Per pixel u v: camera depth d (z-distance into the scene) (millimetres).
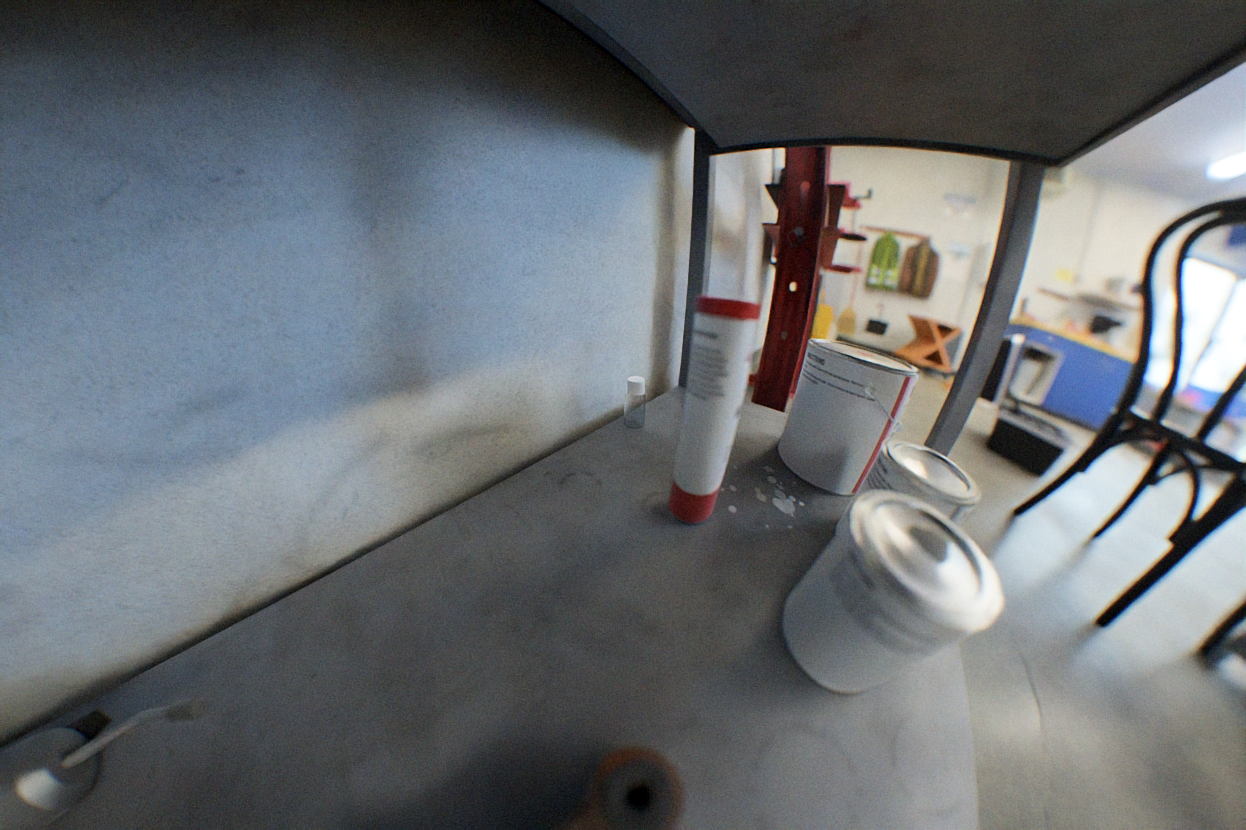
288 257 128
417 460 288
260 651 92
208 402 101
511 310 332
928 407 1119
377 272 195
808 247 503
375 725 89
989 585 64
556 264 359
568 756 99
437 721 104
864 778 61
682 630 179
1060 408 954
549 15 169
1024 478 477
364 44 85
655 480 353
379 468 251
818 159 398
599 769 75
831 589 127
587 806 66
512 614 187
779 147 316
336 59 78
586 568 234
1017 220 131
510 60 179
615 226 416
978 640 183
